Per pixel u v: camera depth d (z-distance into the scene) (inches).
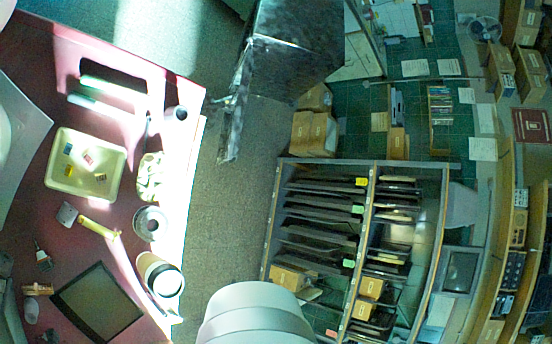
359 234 79.60
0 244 6.14
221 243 62.97
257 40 36.59
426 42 69.54
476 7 45.29
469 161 58.41
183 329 51.44
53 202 9.65
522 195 37.95
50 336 6.99
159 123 15.61
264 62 45.73
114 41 35.97
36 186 8.72
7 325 3.55
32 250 8.10
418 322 41.16
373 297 53.66
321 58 41.01
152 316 14.75
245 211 70.22
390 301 65.60
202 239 57.79
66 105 10.04
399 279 47.76
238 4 56.16
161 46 45.04
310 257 76.16
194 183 55.61
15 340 3.71
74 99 10.03
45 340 7.02
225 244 64.16
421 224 65.96
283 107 83.14
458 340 44.38
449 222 46.47
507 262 36.84
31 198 8.40
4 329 3.26
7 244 6.60
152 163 14.53
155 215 14.79
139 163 14.56
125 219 13.74
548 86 35.00
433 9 54.22
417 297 59.98
